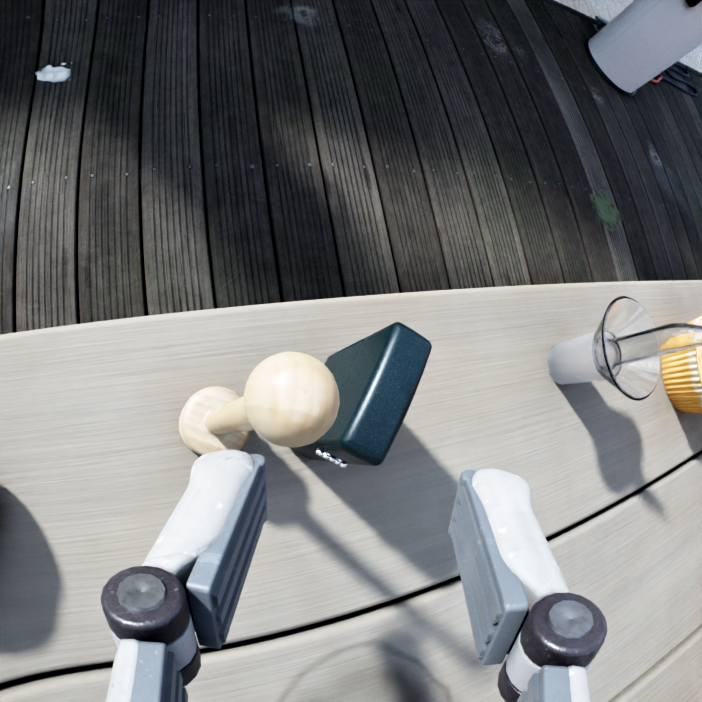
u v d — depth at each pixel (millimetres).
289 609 156
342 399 133
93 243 944
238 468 84
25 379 138
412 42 1390
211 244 1040
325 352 178
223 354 165
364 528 171
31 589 125
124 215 978
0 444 131
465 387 197
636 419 235
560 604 56
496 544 70
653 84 2078
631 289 252
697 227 1892
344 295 1140
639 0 1535
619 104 1831
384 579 170
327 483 169
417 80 1355
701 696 228
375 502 174
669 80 2164
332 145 1196
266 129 1137
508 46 1591
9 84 908
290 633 160
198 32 1127
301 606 158
